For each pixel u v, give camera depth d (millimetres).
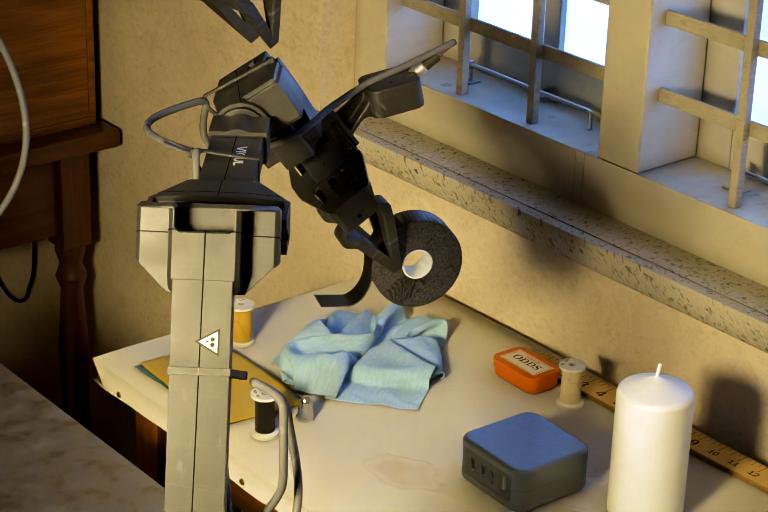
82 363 2860
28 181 2708
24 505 1768
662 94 2014
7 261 3133
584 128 2162
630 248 2010
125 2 2662
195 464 1315
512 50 2285
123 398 2036
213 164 1469
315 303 2208
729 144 2054
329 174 1688
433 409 1981
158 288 2775
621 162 2053
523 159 2174
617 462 1777
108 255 2867
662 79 2014
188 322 1313
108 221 2843
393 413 1972
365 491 1831
